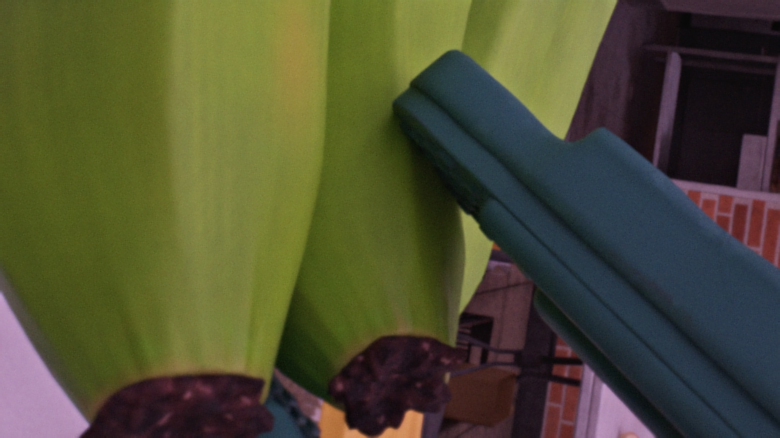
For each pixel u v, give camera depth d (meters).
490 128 0.113
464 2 0.170
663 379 0.091
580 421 1.782
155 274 0.080
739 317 0.091
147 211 0.082
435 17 0.155
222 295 0.083
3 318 0.369
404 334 0.109
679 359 0.092
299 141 0.098
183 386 0.078
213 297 0.082
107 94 0.085
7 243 0.082
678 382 0.091
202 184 0.085
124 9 0.089
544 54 0.216
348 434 0.497
